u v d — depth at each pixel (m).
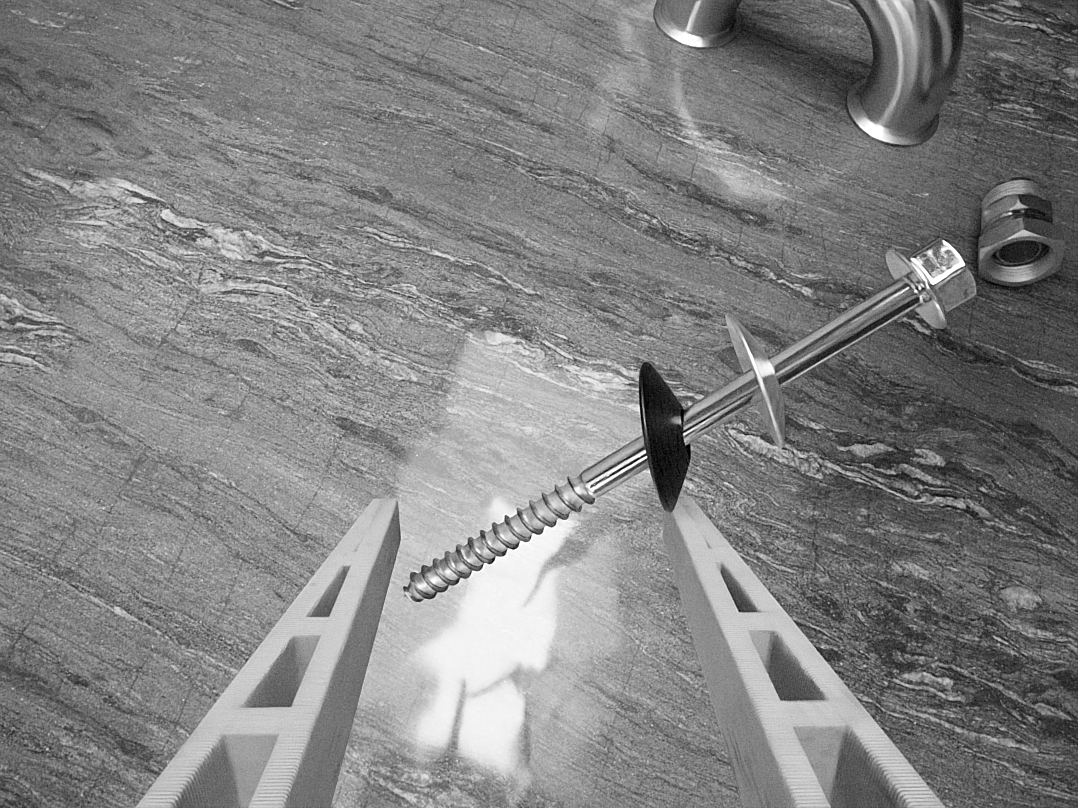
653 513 0.366
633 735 0.322
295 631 0.088
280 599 0.336
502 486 0.367
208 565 0.341
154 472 0.357
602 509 0.365
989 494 0.383
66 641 0.323
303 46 0.486
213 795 0.071
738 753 0.081
